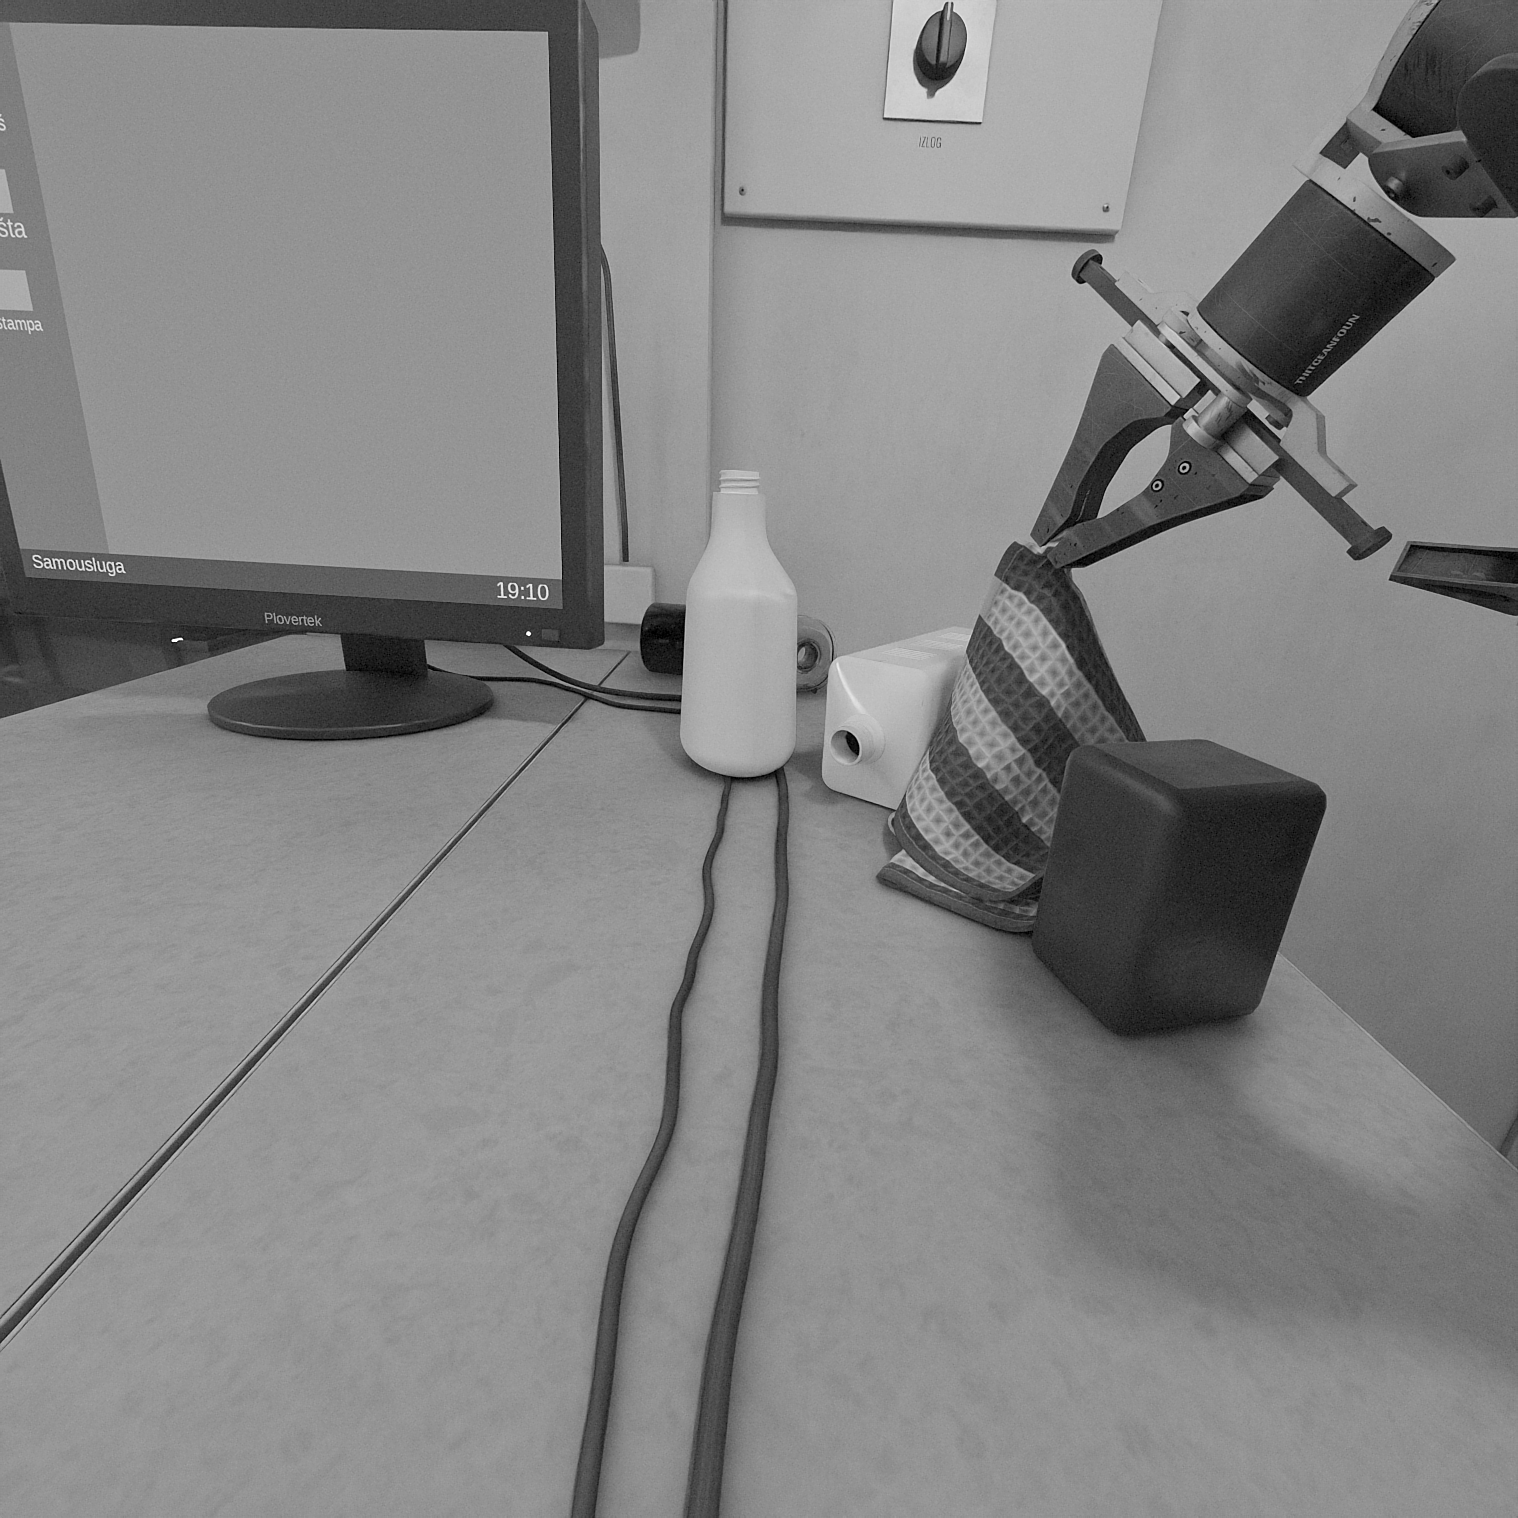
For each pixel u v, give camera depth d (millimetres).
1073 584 370
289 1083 234
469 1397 157
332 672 636
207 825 400
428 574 515
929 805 385
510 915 330
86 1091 228
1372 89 234
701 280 739
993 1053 261
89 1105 224
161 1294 174
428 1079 238
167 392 497
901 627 918
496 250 459
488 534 505
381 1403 155
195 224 468
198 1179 202
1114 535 325
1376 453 843
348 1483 143
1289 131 741
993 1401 160
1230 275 268
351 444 496
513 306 466
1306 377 265
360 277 469
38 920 311
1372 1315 182
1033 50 710
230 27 439
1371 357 809
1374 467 848
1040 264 782
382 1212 195
